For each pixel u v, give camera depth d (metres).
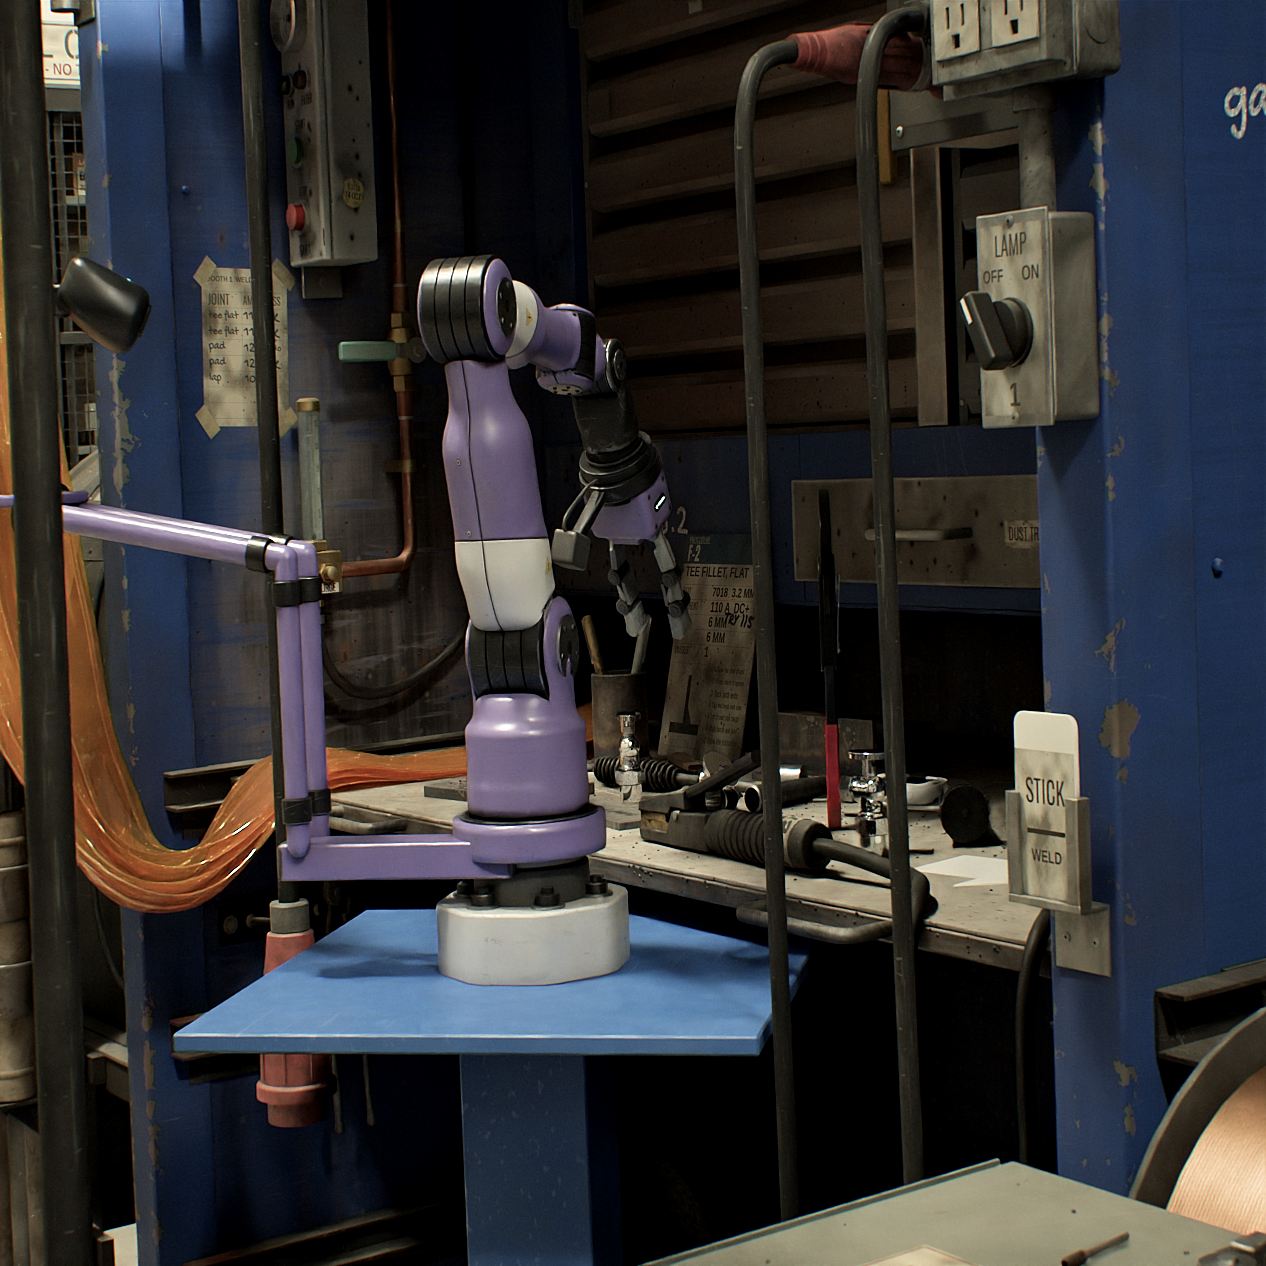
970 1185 1.102
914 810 2.165
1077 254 1.357
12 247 0.973
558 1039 1.624
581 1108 1.794
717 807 2.155
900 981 1.483
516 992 1.756
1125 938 1.386
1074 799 1.364
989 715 2.940
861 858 1.823
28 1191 3.022
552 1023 1.658
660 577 2.694
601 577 2.793
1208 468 1.425
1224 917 1.441
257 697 2.675
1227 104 1.426
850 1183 3.189
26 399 0.977
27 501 0.980
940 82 1.384
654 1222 2.819
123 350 1.905
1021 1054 1.579
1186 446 1.407
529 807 1.794
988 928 1.652
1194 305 1.415
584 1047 1.621
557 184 2.821
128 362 2.575
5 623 3.225
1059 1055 1.432
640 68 2.765
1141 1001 1.395
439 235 2.798
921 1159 1.491
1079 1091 1.419
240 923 2.658
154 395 2.593
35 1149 3.008
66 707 0.992
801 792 2.234
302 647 1.858
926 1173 3.090
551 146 2.826
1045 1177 1.108
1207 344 1.422
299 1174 2.717
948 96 1.400
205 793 2.634
